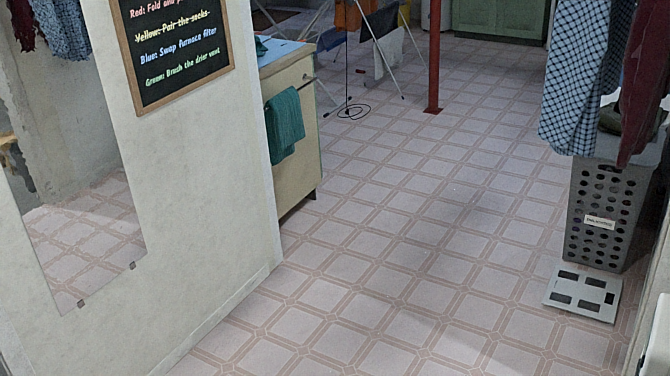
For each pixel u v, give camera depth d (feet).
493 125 13.651
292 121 9.380
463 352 7.853
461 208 10.795
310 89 10.241
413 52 18.369
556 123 5.909
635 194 8.162
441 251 9.746
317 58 18.175
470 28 18.796
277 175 9.974
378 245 9.990
